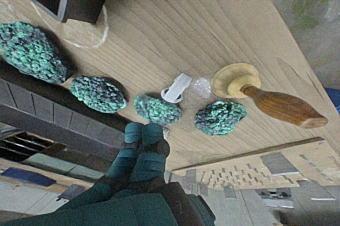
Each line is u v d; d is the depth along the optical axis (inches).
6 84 10.57
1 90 11.44
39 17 6.35
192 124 11.10
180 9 5.28
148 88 8.77
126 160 2.27
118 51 7.07
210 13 5.24
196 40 6.07
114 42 6.73
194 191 93.31
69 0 4.17
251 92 4.45
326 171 12.80
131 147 2.57
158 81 8.20
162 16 5.56
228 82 5.92
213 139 12.41
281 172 10.02
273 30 5.34
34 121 13.88
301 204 49.92
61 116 13.34
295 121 2.47
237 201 67.14
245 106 8.67
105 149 16.60
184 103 9.33
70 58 7.89
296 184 17.99
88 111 9.79
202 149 14.31
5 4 6.14
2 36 5.61
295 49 5.74
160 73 7.73
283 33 5.37
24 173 34.12
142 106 7.79
